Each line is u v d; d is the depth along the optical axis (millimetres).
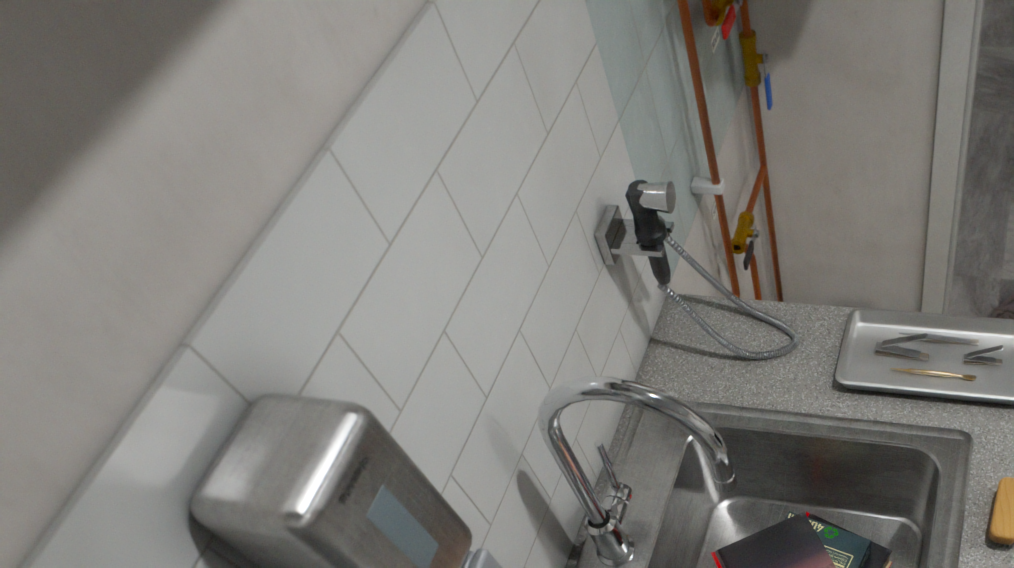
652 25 1158
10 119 418
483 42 776
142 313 499
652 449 1189
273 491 524
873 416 1181
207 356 537
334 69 617
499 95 813
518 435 940
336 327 644
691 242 1445
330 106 618
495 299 856
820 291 2064
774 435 1192
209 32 516
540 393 977
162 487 519
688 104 1337
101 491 482
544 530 1035
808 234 1916
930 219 1796
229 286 548
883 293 2027
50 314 449
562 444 891
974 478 1114
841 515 1305
